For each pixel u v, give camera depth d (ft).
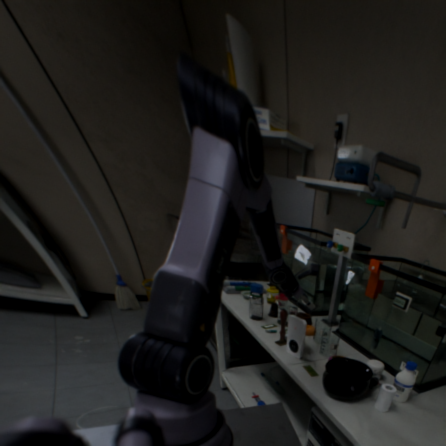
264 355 6.849
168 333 1.247
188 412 1.364
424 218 3.635
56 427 0.580
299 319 2.884
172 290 1.233
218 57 7.167
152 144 8.188
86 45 7.567
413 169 2.755
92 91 7.690
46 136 7.670
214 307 1.377
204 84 1.301
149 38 7.827
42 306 8.020
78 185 7.996
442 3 3.395
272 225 1.868
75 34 7.510
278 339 3.463
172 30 7.938
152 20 7.809
